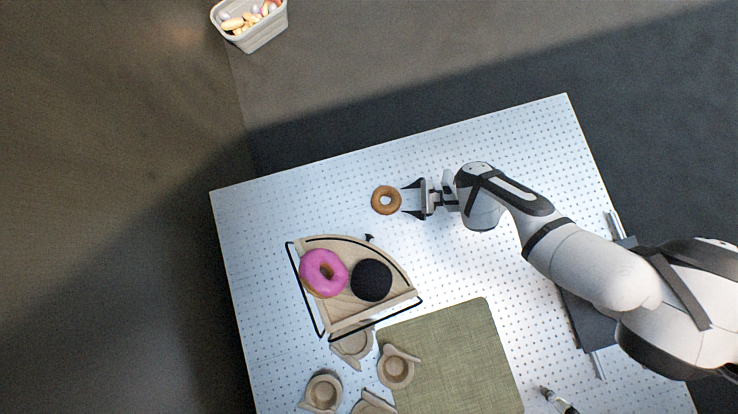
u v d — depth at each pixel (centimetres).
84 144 66.5
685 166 185.8
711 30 199.6
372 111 189.6
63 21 70.6
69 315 53.2
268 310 92.0
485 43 197.1
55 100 62.6
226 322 102.4
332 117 188.9
